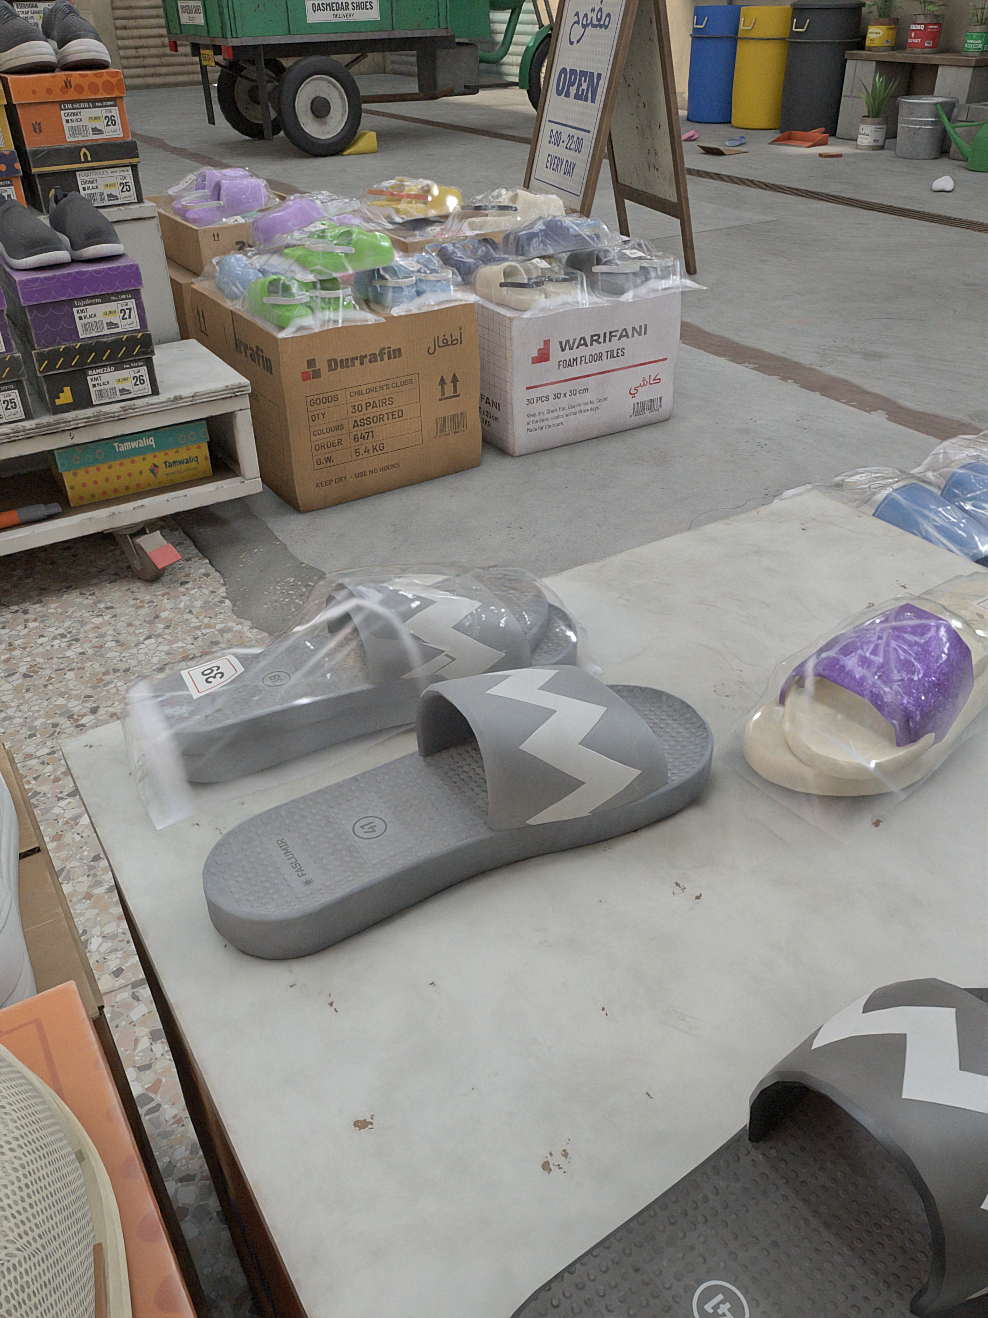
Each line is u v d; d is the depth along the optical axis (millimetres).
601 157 2884
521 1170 383
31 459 1684
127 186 1577
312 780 572
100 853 1099
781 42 5834
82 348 1394
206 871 476
